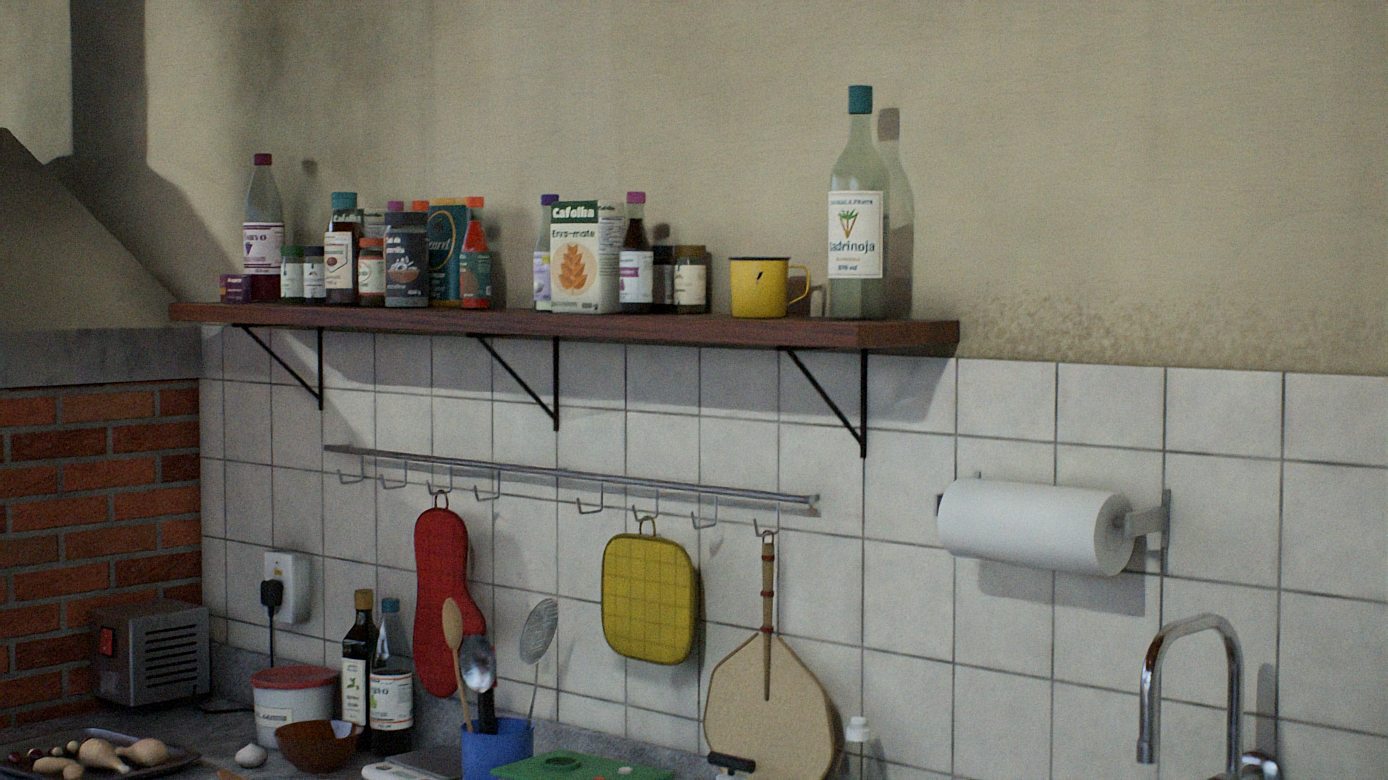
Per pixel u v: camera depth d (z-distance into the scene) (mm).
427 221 3046
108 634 3488
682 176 2843
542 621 2887
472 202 2942
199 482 3704
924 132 2551
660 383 2884
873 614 2638
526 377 3079
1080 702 2427
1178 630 2091
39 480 3458
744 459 2780
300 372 3477
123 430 3578
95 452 3538
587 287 2742
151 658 3483
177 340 3642
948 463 2543
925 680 2585
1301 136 2204
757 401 2758
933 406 2554
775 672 2683
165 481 3649
